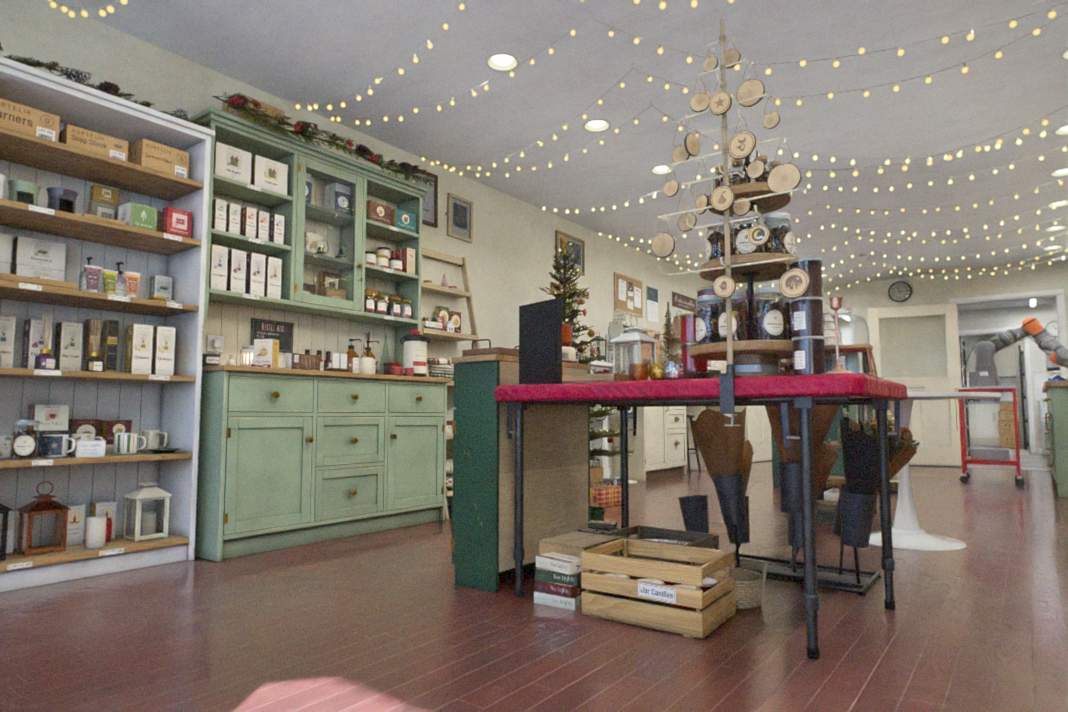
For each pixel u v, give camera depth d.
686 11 2.933
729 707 1.429
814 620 1.717
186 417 2.963
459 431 2.500
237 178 3.275
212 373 2.976
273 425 3.092
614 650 1.776
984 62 3.358
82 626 1.979
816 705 1.439
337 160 3.719
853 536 2.350
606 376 2.096
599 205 5.647
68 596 2.307
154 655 1.740
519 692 1.507
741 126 4.102
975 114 3.939
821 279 1.790
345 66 3.395
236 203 3.468
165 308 2.885
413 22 3.014
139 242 2.923
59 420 2.692
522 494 2.330
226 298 3.268
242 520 2.956
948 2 2.869
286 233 3.512
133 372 2.773
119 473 2.962
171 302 2.865
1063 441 5.090
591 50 3.246
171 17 2.976
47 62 2.611
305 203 3.583
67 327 2.729
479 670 1.637
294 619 2.046
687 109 3.873
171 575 2.608
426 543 3.257
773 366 2.011
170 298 3.101
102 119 2.815
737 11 2.933
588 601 2.071
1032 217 5.994
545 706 1.435
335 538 3.371
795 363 1.791
